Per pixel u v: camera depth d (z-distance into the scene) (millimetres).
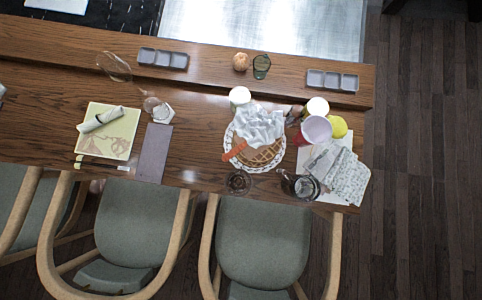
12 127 745
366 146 1480
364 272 1336
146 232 970
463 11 1658
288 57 731
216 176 705
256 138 604
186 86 765
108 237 969
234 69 726
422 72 1574
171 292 1330
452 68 1576
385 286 1321
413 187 1425
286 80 716
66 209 1011
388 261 1346
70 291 737
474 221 1384
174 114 745
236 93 653
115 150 713
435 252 1354
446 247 1358
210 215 765
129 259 951
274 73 721
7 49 749
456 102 1528
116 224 978
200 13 883
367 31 1643
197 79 721
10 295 1344
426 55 1598
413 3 1678
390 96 1544
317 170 680
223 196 1003
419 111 1520
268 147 630
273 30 864
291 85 712
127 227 975
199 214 1412
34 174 804
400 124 1505
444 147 1473
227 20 875
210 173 707
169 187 1008
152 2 866
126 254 955
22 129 744
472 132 1488
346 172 686
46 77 778
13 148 732
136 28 845
